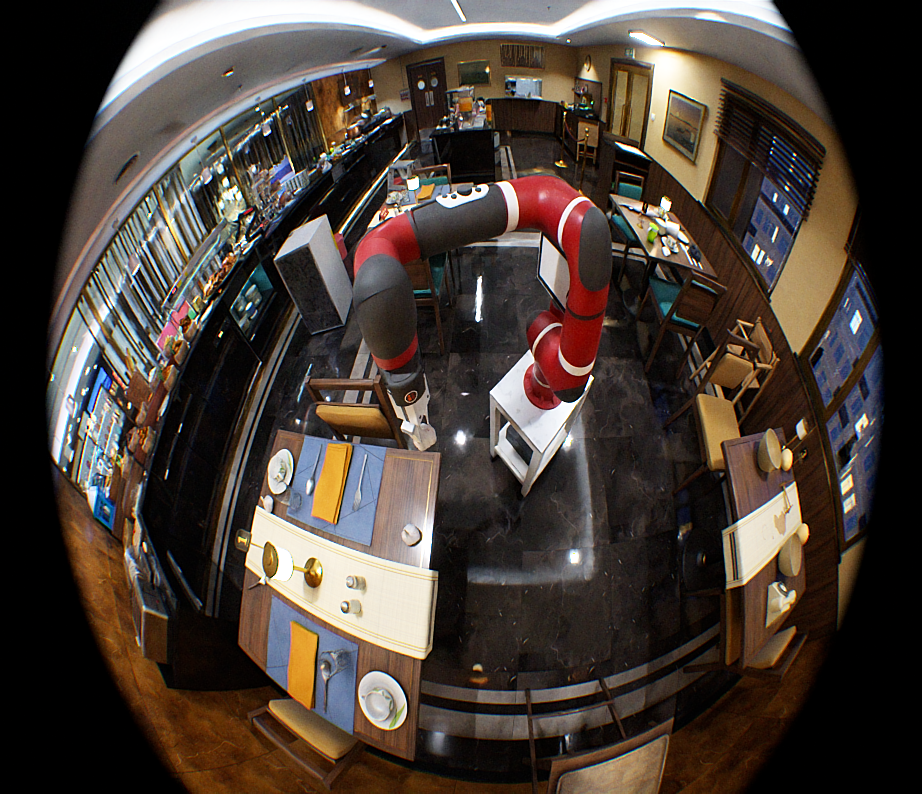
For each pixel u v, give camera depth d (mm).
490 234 460
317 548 733
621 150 2159
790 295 591
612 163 2334
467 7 2155
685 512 1205
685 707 520
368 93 4833
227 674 494
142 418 752
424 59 4512
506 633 1112
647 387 1722
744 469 609
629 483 1406
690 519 1169
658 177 2316
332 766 457
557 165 4250
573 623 1076
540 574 1250
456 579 1292
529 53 4155
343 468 856
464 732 825
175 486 989
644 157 2131
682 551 1089
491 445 1477
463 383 1932
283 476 842
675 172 1929
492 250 2754
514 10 2277
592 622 1053
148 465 714
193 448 1263
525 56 4246
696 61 812
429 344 2157
